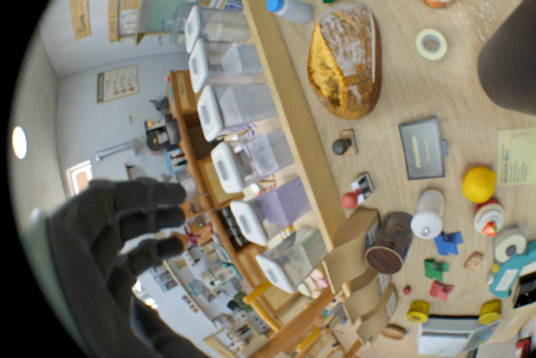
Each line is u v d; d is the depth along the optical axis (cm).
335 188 46.0
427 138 27.9
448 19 19.3
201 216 217.1
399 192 35.8
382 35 28.5
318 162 43.3
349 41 25.6
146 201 6.6
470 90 21.4
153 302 139.6
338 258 31.2
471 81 20.8
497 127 19.5
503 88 10.9
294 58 43.6
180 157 190.2
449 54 21.9
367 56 26.7
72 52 65.5
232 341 186.0
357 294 31.9
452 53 21.4
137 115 181.2
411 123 29.2
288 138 40.1
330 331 47.6
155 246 7.1
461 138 24.8
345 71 27.5
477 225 21.4
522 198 17.0
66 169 88.2
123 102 164.9
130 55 164.1
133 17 102.1
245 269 191.9
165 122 201.8
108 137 146.0
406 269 38.4
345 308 29.3
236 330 200.5
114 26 94.8
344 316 65.3
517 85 7.7
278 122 50.6
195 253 206.4
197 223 192.5
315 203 40.4
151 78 198.4
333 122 42.0
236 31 43.1
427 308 32.8
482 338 16.4
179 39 171.7
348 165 42.6
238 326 206.1
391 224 33.2
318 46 27.4
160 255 7.2
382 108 33.5
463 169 25.6
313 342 43.5
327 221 41.7
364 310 32.5
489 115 20.1
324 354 235.8
